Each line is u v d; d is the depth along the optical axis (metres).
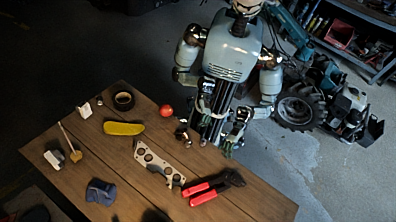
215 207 1.018
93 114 1.185
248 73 1.234
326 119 2.257
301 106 2.240
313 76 2.496
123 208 0.943
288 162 2.183
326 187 2.094
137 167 1.060
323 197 2.026
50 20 2.775
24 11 2.780
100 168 1.024
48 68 2.313
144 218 0.935
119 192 0.978
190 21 3.342
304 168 2.176
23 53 2.370
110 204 0.937
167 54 2.798
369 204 2.070
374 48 3.413
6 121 1.887
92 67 2.436
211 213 0.999
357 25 3.554
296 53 2.210
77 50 2.547
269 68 1.183
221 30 1.122
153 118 1.241
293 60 2.261
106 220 0.902
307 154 2.283
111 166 1.040
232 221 0.995
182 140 1.192
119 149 1.096
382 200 2.124
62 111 2.047
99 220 0.897
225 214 1.008
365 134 2.179
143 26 3.049
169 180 1.050
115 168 1.038
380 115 2.888
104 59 2.541
